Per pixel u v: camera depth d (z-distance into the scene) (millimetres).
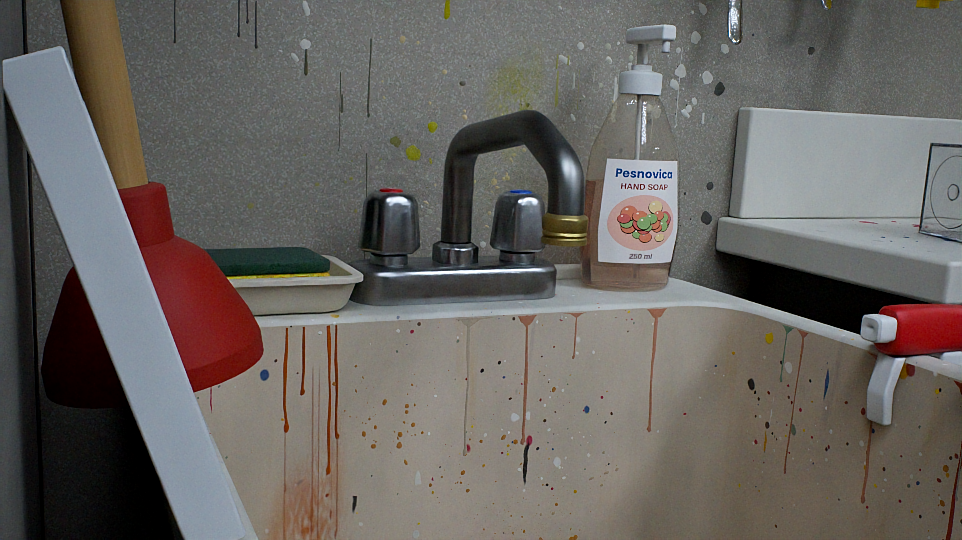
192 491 271
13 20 325
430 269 645
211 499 274
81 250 247
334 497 611
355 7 681
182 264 431
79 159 243
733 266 869
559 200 516
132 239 252
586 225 522
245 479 585
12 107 234
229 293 451
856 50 883
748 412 694
